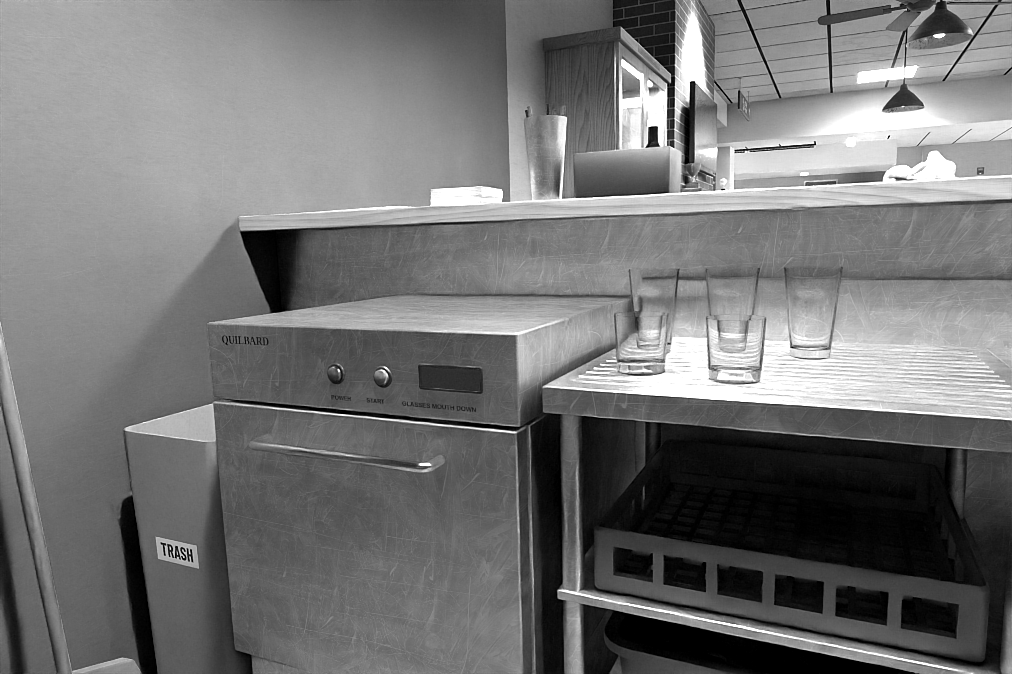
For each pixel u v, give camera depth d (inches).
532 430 40.19
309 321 46.67
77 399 56.63
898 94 216.07
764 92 341.93
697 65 205.22
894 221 50.90
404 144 97.77
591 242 60.88
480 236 65.39
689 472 57.93
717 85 324.12
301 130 79.02
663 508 53.16
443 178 107.74
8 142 51.24
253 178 72.80
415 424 41.24
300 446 43.34
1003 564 51.01
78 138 55.94
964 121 326.94
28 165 52.56
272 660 49.34
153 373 62.89
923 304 49.09
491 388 38.93
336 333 43.04
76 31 55.49
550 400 39.01
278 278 76.58
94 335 57.74
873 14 183.53
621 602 39.83
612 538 40.30
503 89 125.67
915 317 49.41
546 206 56.68
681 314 56.40
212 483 53.12
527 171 136.63
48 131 53.80
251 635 49.90
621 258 59.94
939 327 48.87
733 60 277.67
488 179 121.57
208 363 68.39
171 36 63.33
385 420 42.15
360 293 72.20
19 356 52.47
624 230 59.49
